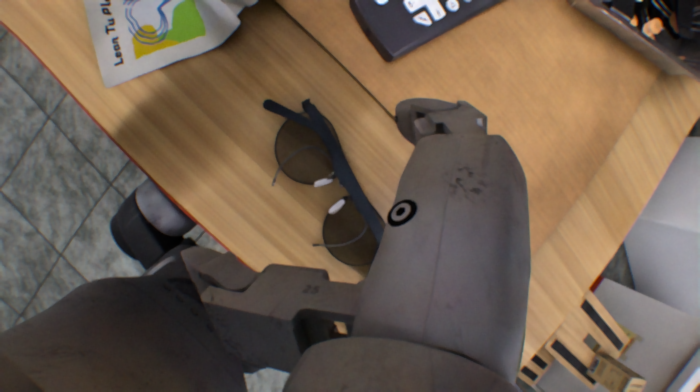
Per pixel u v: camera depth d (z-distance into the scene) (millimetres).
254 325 104
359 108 261
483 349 66
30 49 215
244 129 250
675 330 945
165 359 216
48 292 1066
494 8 263
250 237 260
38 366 130
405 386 53
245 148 251
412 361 57
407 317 72
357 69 253
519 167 106
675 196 1190
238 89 245
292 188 260
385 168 270
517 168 103
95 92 227
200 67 239
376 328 74
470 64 266
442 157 104
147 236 431
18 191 1006
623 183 313
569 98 285
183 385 210
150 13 226
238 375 301
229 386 268
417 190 95
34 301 1059
